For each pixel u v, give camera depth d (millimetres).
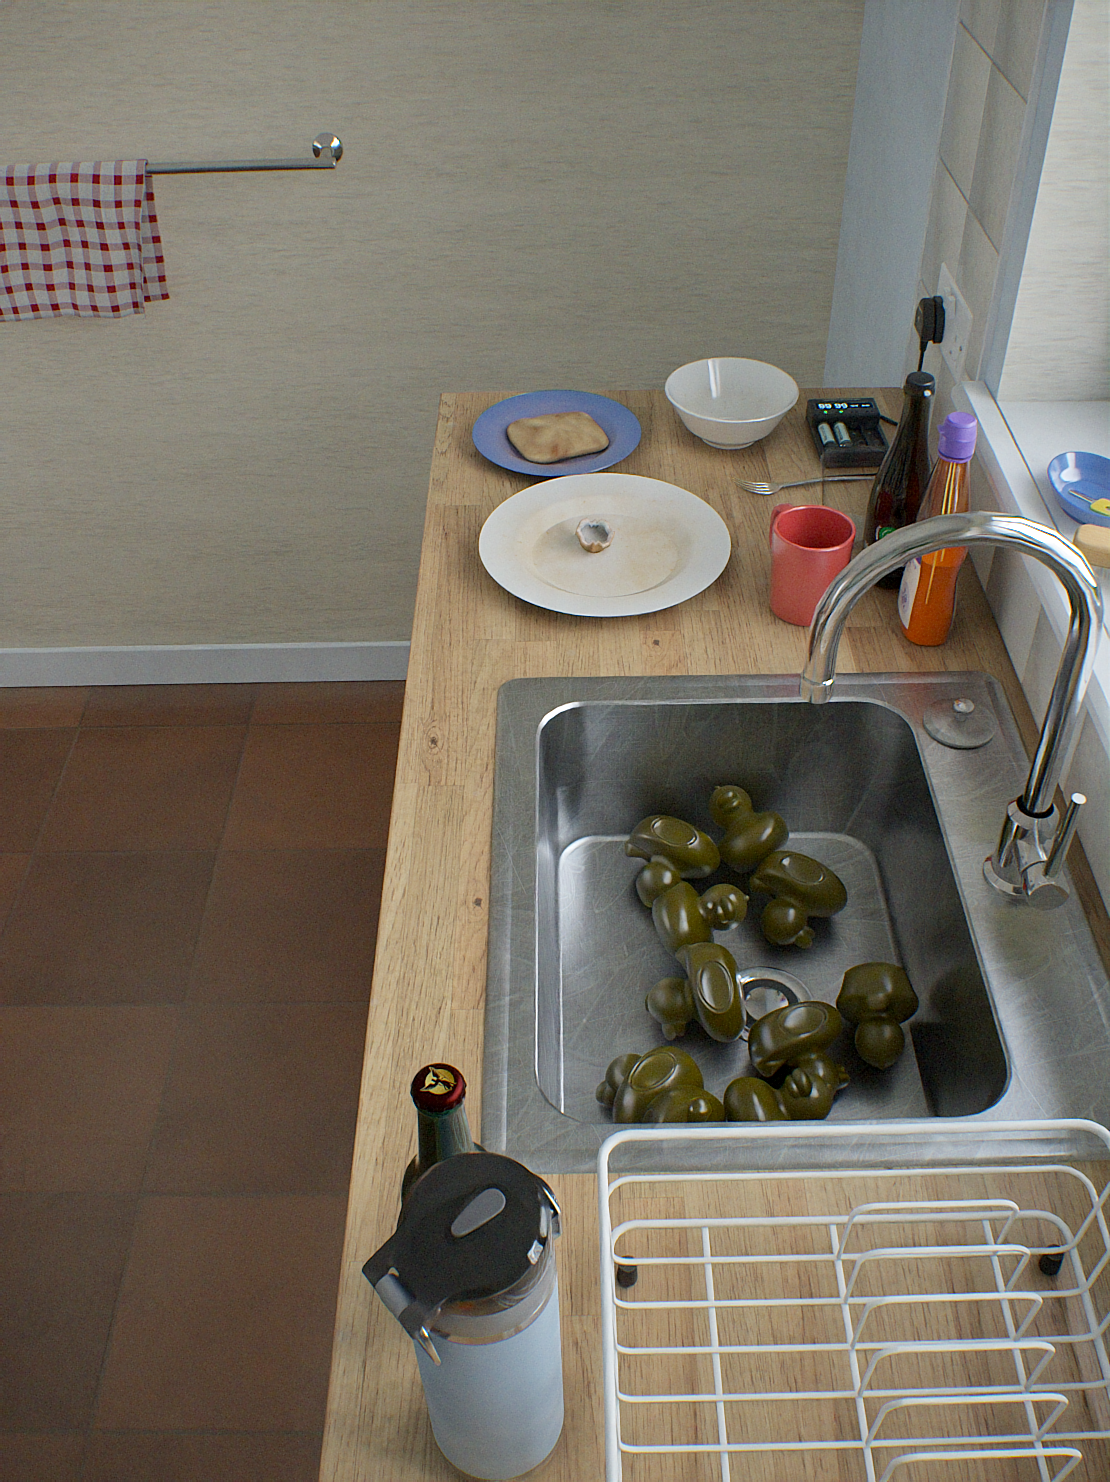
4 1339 1809
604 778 1407
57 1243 1912
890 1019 1215
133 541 2590
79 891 2396
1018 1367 850
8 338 2315
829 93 2066
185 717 2729
